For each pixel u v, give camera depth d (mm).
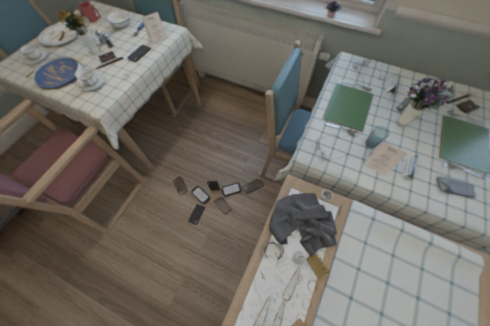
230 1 1637
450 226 925
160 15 1706
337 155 1048
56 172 1094
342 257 842
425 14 1218
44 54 1382
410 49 1396
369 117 1151
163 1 1614
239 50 1812
